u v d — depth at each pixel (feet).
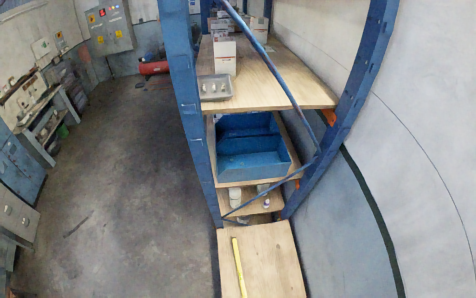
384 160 1.103
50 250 3.374
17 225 2.722
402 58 0.786
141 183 5.817
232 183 2.402
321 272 1.974
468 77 0.317
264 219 4.520
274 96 1.537
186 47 0.828
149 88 10.549
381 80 1.043
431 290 0.368
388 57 0.912
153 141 7.260
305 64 2.276
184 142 7.222
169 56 0.849
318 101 1.506
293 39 2.491
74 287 2.800
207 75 1.693
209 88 1.612
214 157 2.714
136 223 4.778
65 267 3.169
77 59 8.843
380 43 0.835
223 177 2.291
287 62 2.141
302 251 2.710
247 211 3.406
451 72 0.430
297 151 2.920
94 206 4.989
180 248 4.369
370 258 1.119
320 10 1.596
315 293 2.029
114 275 3.499
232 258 2.757
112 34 9.019
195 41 11.321
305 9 1.907
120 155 6.688
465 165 0.393
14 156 3.483
